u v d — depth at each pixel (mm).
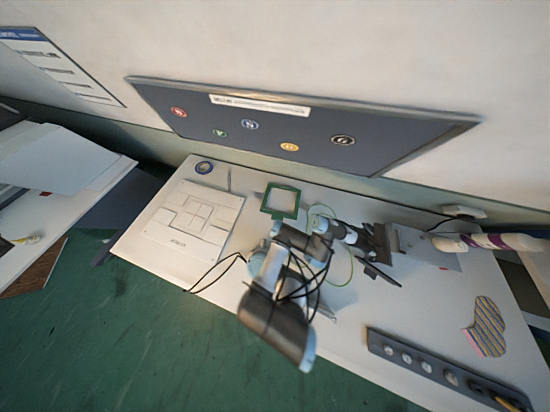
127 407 916
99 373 1001
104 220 1229
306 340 360
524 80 274
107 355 1047
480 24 234
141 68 541
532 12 211
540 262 651
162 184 1704
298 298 486
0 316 1200
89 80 705
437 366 525
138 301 1214
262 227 851
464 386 498
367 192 893
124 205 1353
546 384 502
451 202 713
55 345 1089
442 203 746
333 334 593
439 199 721
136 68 549
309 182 1029
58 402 940
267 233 830
